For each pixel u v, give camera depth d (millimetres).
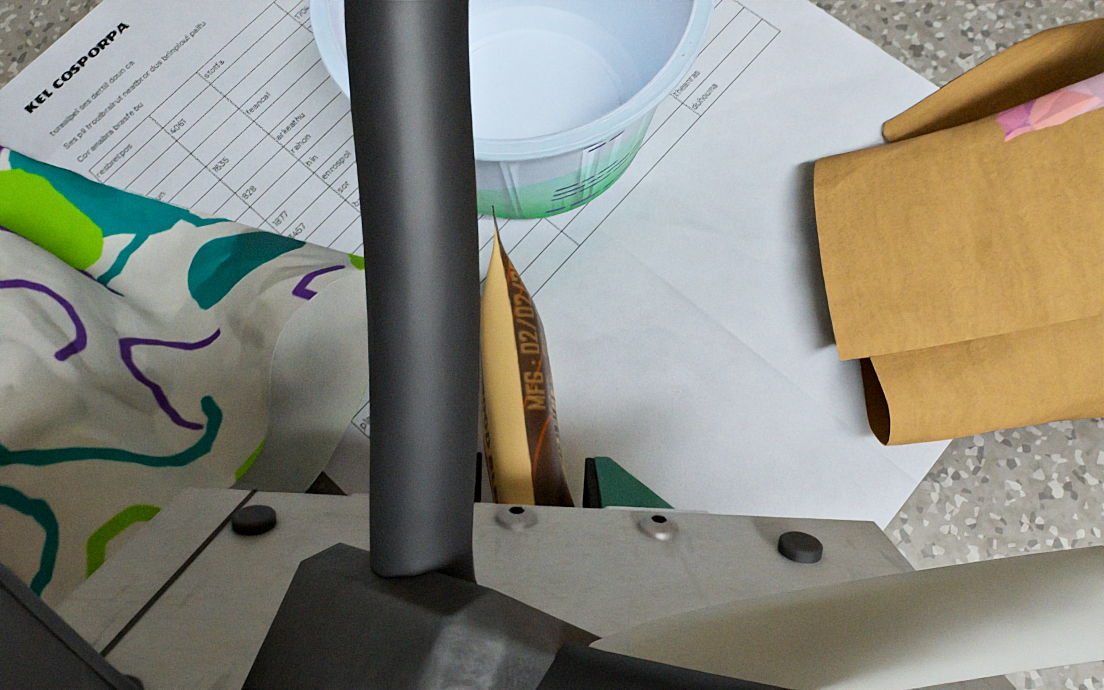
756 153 217
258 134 226
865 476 192
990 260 168
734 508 192
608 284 208
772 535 105
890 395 177
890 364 182
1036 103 168
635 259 210
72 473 136
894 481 191
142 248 216
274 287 182
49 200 211
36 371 149
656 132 220
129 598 84
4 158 206
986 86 216
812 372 200
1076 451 191
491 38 229
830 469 193
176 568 90
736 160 216
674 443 197
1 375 145
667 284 208
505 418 141
